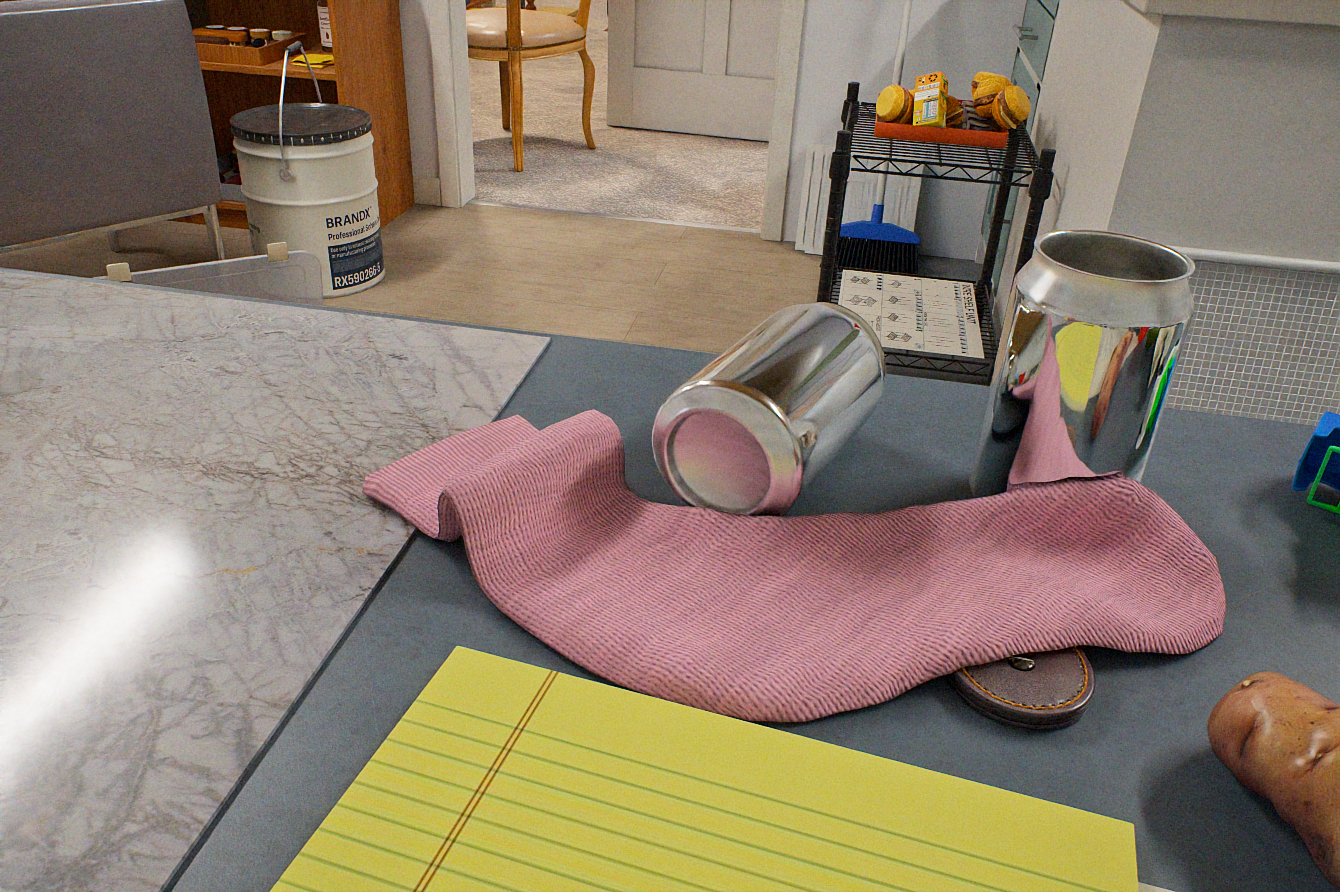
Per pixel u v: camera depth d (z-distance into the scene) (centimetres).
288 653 35.5
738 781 31.1
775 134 300.7
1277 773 29.8
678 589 38.4
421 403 51.1
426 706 33.2
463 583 39.5
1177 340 38.6
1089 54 183.9
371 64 290.9
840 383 43.4
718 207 341.9
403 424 49.2
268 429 48.3
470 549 38.4
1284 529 45.0
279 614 37.2
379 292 269.3
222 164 323.4
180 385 51.6
